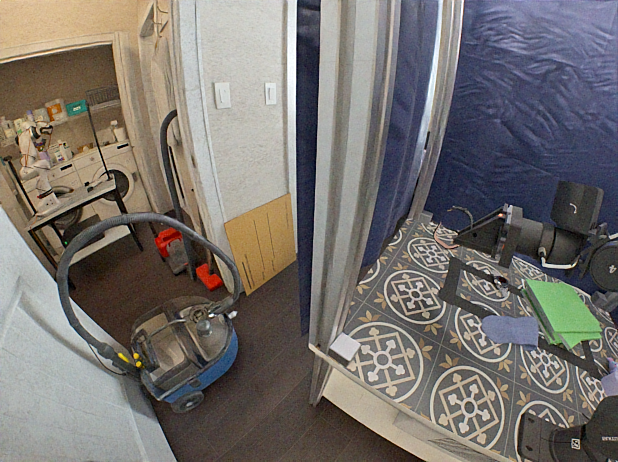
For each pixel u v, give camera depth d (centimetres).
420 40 24.0
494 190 48.7
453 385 24.1
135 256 156.7
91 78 139.8
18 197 114.0
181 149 125.7
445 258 50.5
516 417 16.5
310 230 21.6
